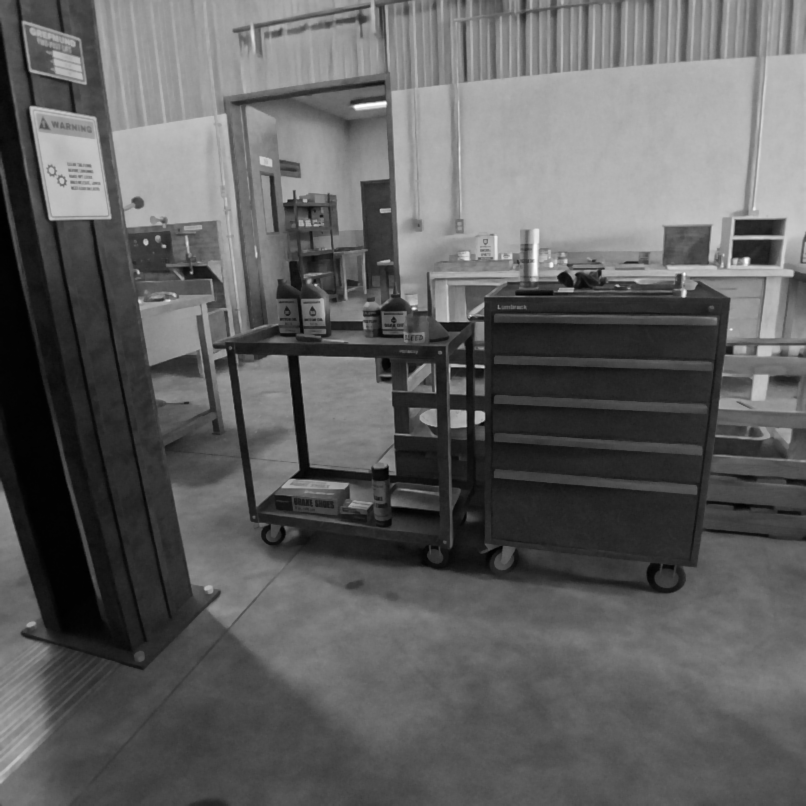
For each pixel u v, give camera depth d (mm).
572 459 1765
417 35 4381
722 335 1528
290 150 8930
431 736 1383
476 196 4592
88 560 1770
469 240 4715
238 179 5179
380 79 4538
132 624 1678
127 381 1609
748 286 3571
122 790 1255
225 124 5058
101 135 1475
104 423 1550
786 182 3898
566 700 1469
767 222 3715
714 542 2149
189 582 1931
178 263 5124
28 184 1285
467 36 4259
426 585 1991
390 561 2146
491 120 4384
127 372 1623
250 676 1602
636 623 1740
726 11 3706
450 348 1837
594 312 1616
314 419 3805
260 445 3383
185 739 1394
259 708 1488
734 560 2026
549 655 1632
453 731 1394
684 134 4010
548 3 4038
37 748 1364
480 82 4323
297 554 2219
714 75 3839
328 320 2203
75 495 1549
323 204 9224
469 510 2503
